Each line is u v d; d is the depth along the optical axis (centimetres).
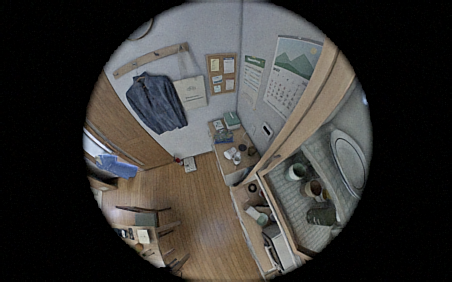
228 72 78.5
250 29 41.3
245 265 71.2
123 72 39.9
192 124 117.1
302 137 13.9
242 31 49.1
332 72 5.8
